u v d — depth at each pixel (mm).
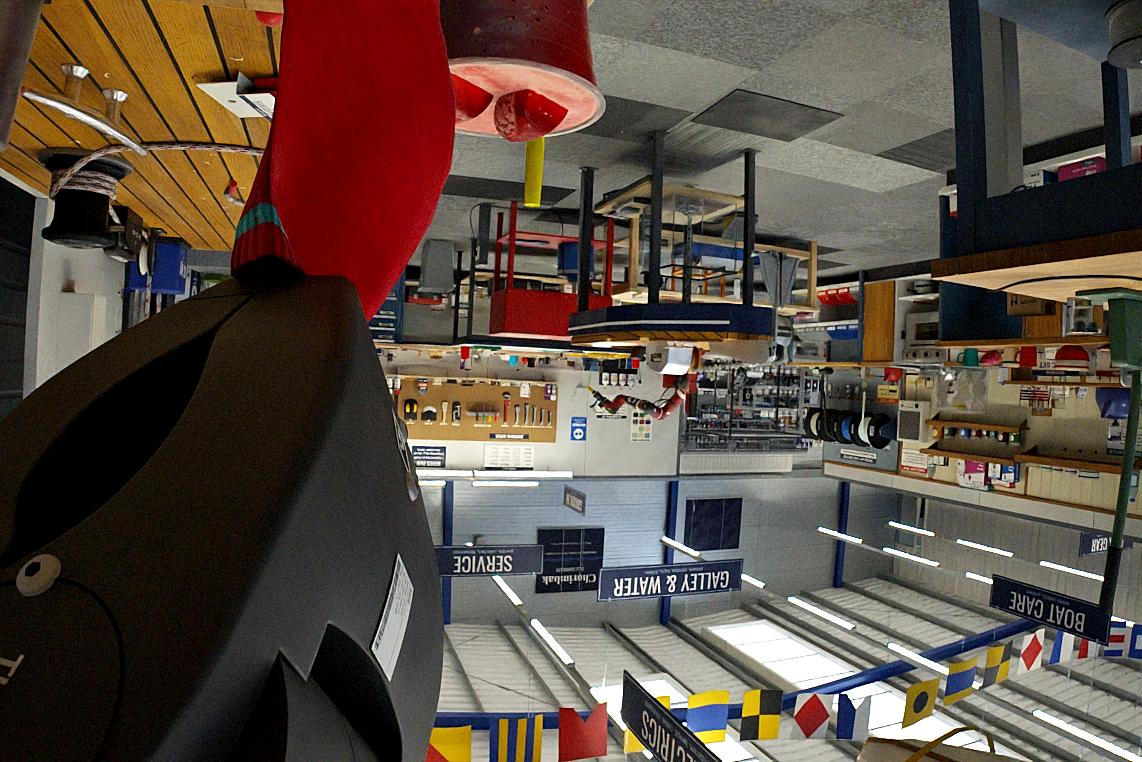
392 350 8289
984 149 1456
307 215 166
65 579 79
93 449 106
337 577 100
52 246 1217
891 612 15555
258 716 78
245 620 77
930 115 2687
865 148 3179
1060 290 1508
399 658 123
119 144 875
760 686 12290
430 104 194
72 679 69
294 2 154
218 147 886
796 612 16184
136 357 116
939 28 1991
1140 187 1082
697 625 15883
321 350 113
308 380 105
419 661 134
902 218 4424
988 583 11536
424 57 191
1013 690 11170
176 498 87
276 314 127
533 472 8635
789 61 2359
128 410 112
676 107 2899
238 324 124
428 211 199
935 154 3142
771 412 11098
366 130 176
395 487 132
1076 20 1499
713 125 3064
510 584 14958
